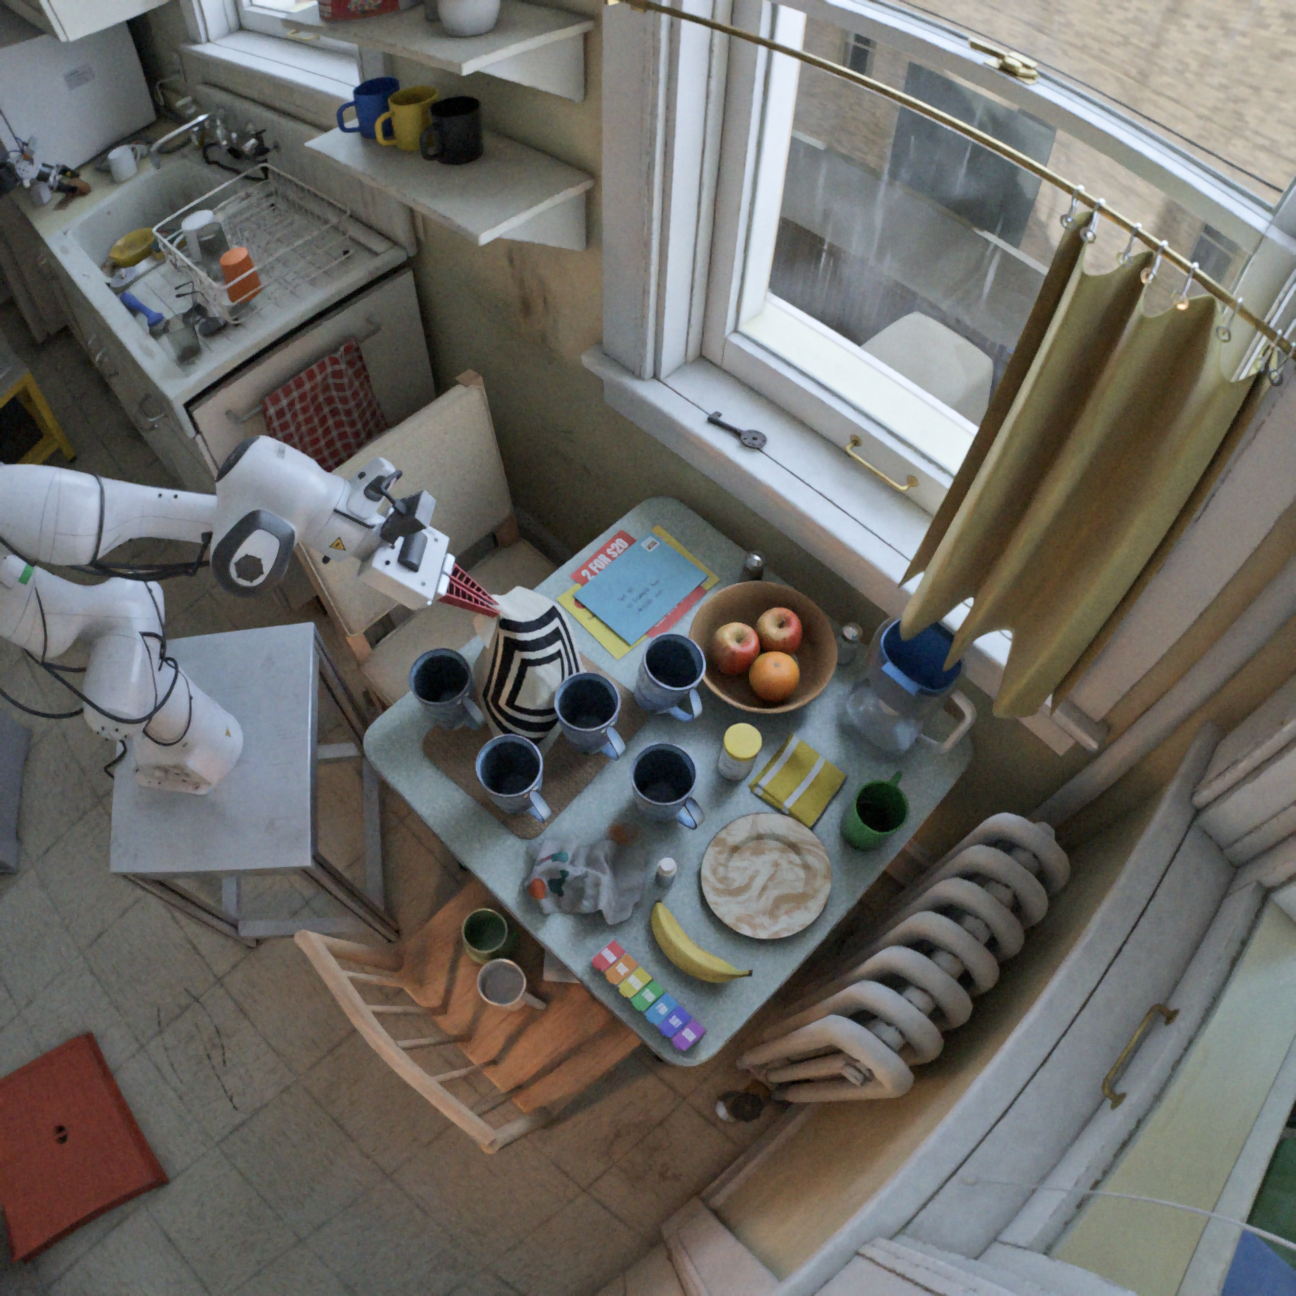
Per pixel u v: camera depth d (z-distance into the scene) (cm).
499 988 144.7
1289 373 62.1
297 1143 165.8
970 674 133.1
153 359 156.7
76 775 208.3
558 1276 152.8
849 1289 59.2
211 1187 156.9
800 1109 165.3
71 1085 160.1
